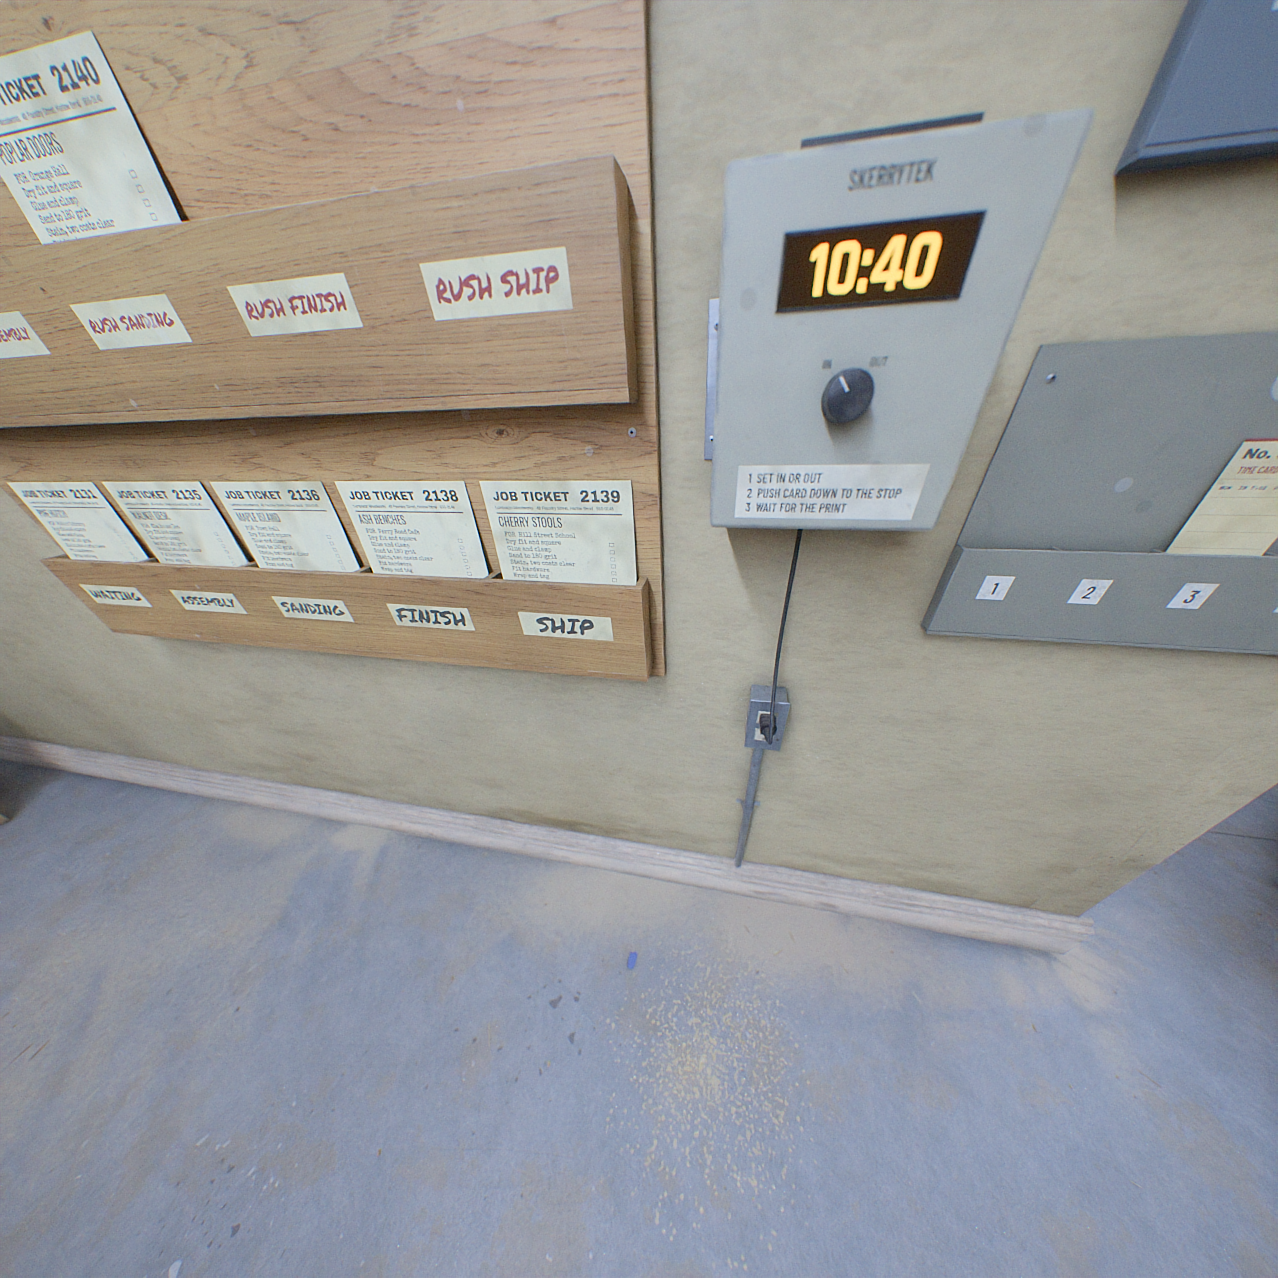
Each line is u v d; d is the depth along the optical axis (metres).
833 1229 0.595
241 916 0.999
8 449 0.620
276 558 0.634
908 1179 0.631
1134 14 0.249
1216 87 0.247
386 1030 0.805
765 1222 0.602
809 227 0.249
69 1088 0.748
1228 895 0.971
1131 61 0.259
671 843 0.967
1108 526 0.408
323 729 0.965
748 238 0.256
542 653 0.603
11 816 1.282
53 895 1.060
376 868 1.096
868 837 0.802
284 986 0.873
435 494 0.522
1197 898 0.967
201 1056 0.780
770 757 0.718
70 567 0.700
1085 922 0.818
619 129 0.310
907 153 0.225
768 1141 0.668
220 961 0.917
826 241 0.250
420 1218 0.614
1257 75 0.242
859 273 0.256
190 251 0.379
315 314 0.390
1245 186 0.278
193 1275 0.579
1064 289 0.322
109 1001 0.859
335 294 0.377
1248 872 1.016
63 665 1.027
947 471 0.310
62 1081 0.756
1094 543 0.420
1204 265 0.301
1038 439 0.378
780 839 0.867
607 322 0.350
